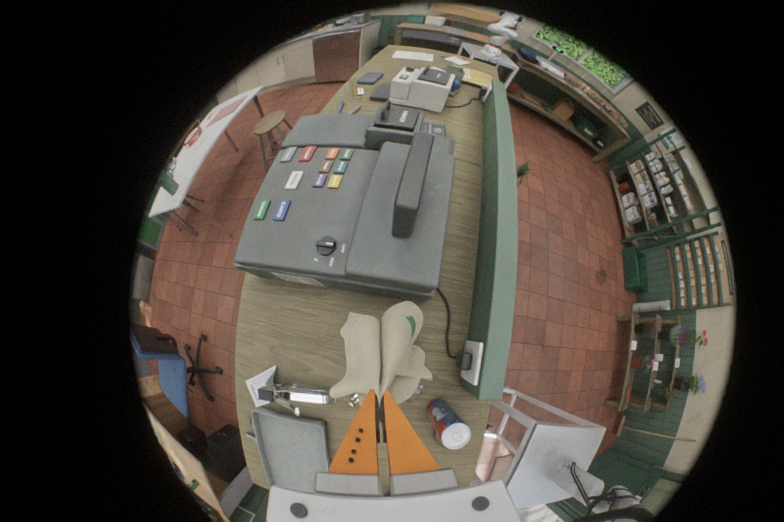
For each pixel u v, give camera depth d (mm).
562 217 1784
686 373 1067
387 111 319
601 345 1793
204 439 875
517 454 545
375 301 480
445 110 566
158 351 409
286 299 435
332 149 334
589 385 1729
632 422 1679
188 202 548
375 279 325
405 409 476
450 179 350
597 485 355
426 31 765
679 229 1229
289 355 428
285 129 1265
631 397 1803
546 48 809
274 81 1002
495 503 54
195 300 1029
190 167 445
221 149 1066
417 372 257
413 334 274
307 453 408
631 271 2027
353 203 344
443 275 517
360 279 340
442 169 348
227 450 779
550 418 1602
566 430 555
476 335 466
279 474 377
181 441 602
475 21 665
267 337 417
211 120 431
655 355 1395
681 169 852
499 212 439
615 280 1925
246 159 1170
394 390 188
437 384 496
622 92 826
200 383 912
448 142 428
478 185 559
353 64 1142
